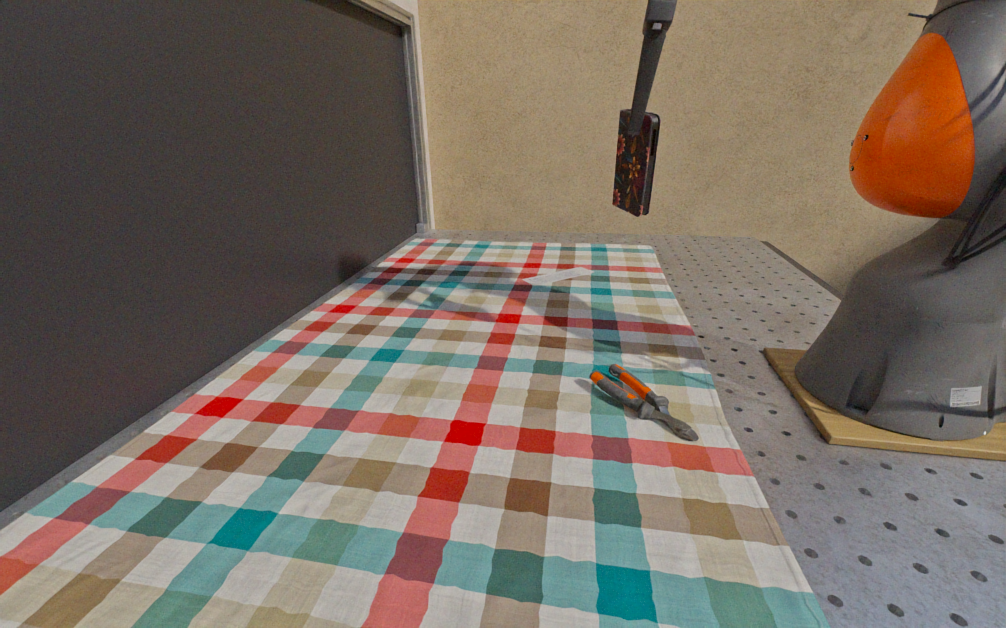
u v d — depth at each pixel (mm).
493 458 605
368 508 531
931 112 522
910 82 541
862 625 401
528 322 1005
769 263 1370
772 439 631
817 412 662
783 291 1153
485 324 999
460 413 699
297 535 498
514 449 621
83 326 616
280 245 1008
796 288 1171
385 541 489
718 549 472
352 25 1253
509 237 1730
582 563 460
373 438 648
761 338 915
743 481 559
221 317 853
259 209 936
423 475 578
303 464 601
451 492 551
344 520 515
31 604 432
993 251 546
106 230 638
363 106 1340
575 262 1413
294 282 1065
